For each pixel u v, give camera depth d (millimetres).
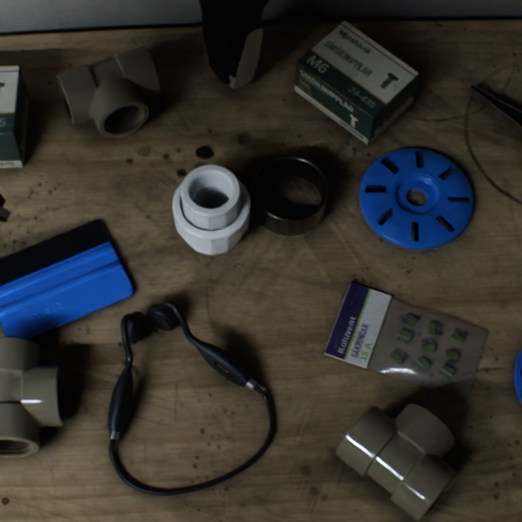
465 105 956
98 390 839
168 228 900
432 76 969
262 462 816
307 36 987
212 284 879
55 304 864
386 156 925
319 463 816
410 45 984
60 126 942
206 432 826
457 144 939
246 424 829
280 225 884
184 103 954
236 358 852
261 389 833
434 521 797
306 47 981
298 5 998
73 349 853
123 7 988
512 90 964
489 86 965
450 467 779
